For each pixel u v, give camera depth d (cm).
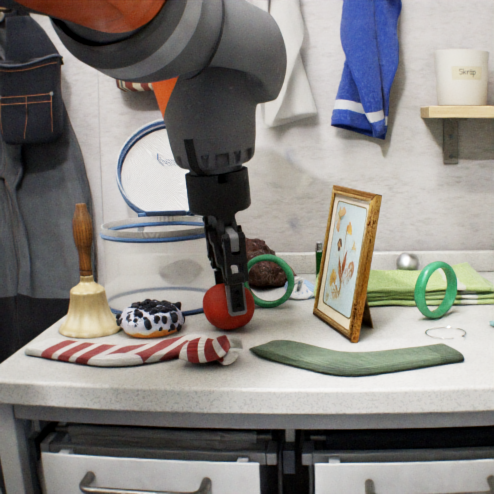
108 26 53.8
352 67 116.7
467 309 101.1
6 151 122.8
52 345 84.5
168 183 120.5
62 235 126.6
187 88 82.5
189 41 68.6
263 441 86.9
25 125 115.2
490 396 71.8
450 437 81.5
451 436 81.5
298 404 73.1
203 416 76.5
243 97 84.1
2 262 129.5
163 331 90.8
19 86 114.0
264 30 78.7
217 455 80.2
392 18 118.9
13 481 79.0
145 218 114.0
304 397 73.0
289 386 73.7
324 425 75.8
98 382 74.9
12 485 79.1
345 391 72.7
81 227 91.5
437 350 80.9
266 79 81.4
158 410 74.1
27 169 126.1
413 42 122.7
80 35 58.0
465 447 79.4
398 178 126.0
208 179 87.1
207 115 83.8
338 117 120.4
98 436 84.1
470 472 75.2
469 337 88.1
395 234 127.3
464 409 72.2
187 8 65.6
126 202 118.5
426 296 103.8
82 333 90.6
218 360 79.8
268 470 92.5
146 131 123.1
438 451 78.8
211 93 82.5
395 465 75.6
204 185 87.4
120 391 74.1
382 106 119.4
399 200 126.5
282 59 83.6
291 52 117.5
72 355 81.4
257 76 79.9
